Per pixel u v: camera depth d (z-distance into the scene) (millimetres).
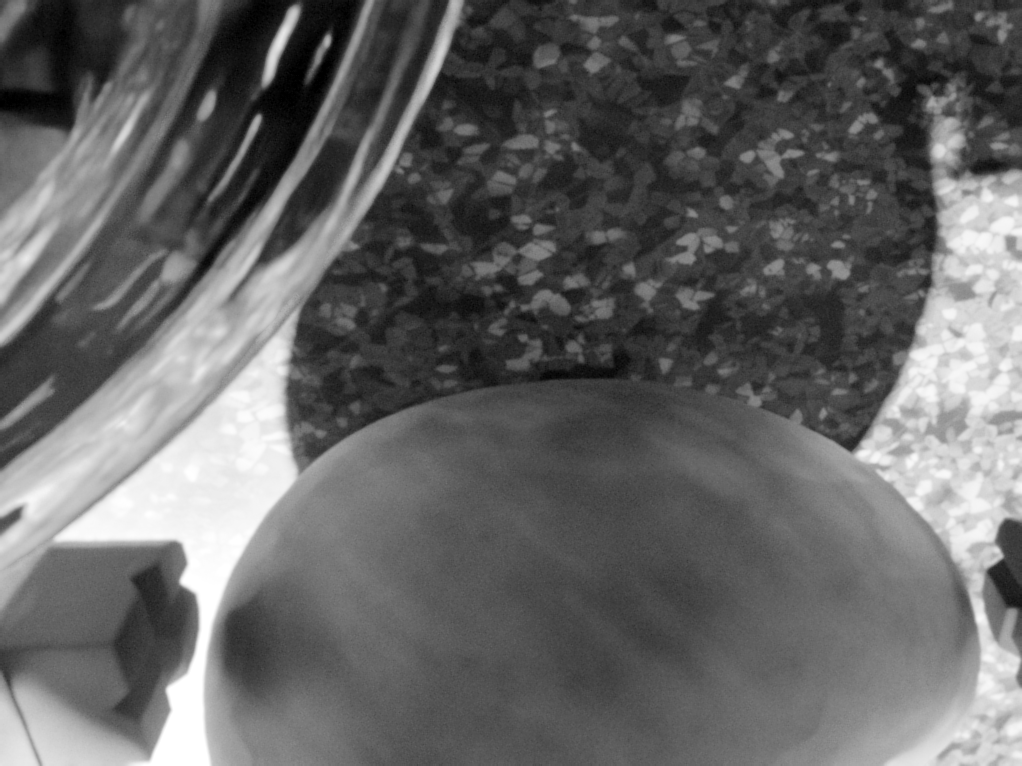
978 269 154
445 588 91
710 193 141
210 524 141
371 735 88
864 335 154
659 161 138
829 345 153
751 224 144
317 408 139
